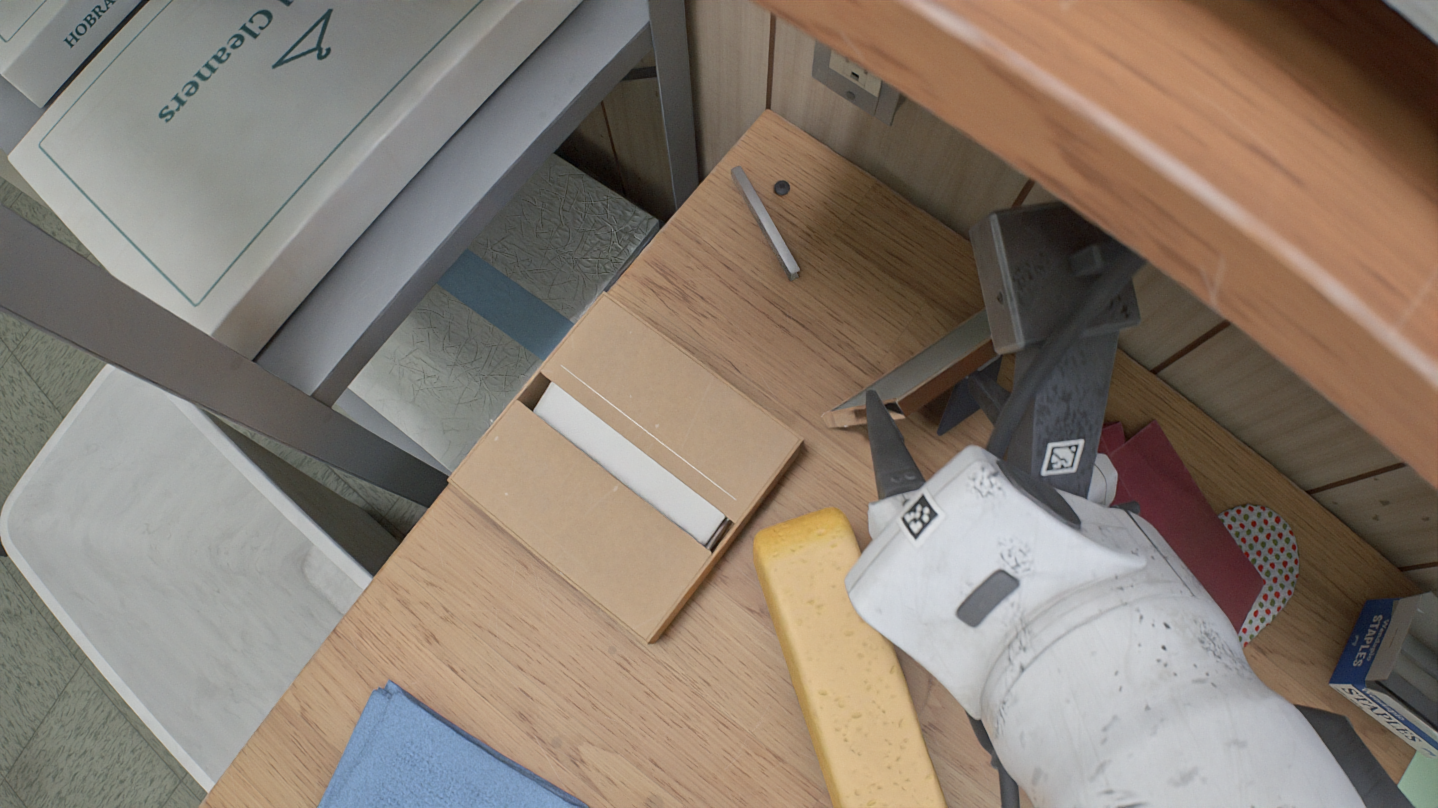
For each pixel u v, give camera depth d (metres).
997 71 0.098
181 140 0.497
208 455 1.097
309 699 0.535
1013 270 0.253
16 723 1.375
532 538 0.511
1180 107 0.093
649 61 0.733
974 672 0.271
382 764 0.513
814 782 0.519
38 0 0.536
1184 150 0.092
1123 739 0.215
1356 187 0.090
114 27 0.584
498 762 0.512
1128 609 0.244
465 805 0.507
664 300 0.600
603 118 0.907
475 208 0.542
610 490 0.517
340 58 0.508
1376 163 0.091
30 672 1.400
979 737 0.299
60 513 0.911
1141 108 0.093
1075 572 0.256
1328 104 0.093
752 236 0.611
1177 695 0.217
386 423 0.946
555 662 0.540
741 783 0.519
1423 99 0.094
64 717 1.379
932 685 0.532
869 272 0.603
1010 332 0.257
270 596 1.265
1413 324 0.086
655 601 0.500
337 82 0.503
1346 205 0.090
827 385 0.583
